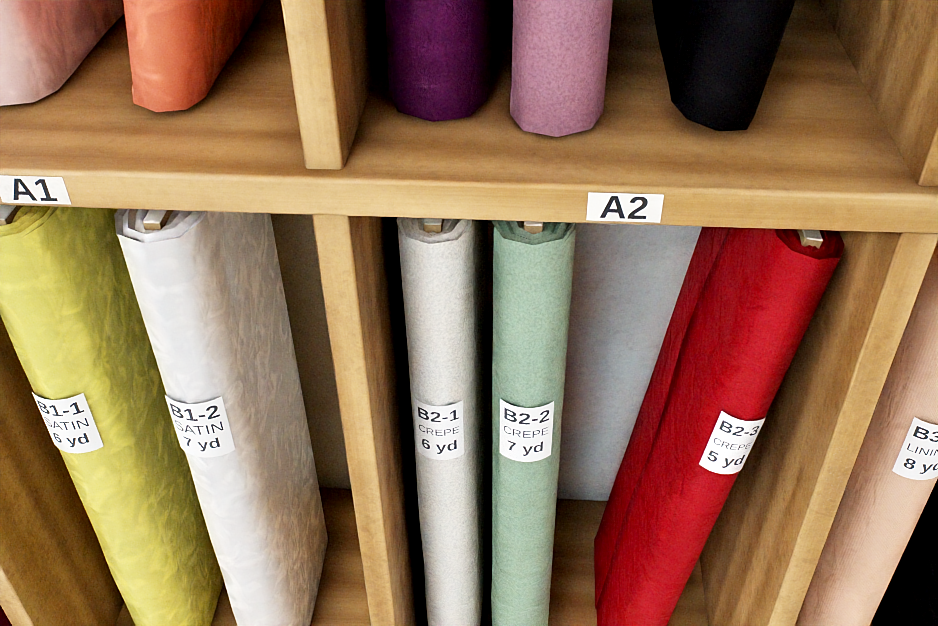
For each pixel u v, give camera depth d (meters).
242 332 0.738
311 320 0.993
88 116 0.571
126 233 0.628
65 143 0.546
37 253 0.643
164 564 0.885
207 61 0.572
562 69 0.513
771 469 0.780
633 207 0.512
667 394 0.836
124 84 0.603
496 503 0.807
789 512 0.723
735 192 0.503
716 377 0.705
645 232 0.894
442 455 0.741
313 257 0.940
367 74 0.583
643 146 0.537
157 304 0.652
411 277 0.639
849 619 0.853
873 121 0.557
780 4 0.493
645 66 0.615
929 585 0.878
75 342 0.699
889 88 0.549
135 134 0.553
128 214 0.643
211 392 0.712
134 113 0.573
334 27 0.485
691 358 0.788
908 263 0.536
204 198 0.528
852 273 0.601
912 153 0.512
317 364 1.034
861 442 0.630
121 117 0.569
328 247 0.556
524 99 0.537
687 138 0.544
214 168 0.523
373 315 0.638
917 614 0.902
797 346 0.653
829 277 0.614
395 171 0.519
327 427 1.098
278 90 0.594
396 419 0.769
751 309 0.652
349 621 1.024
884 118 0.555
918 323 0.678
